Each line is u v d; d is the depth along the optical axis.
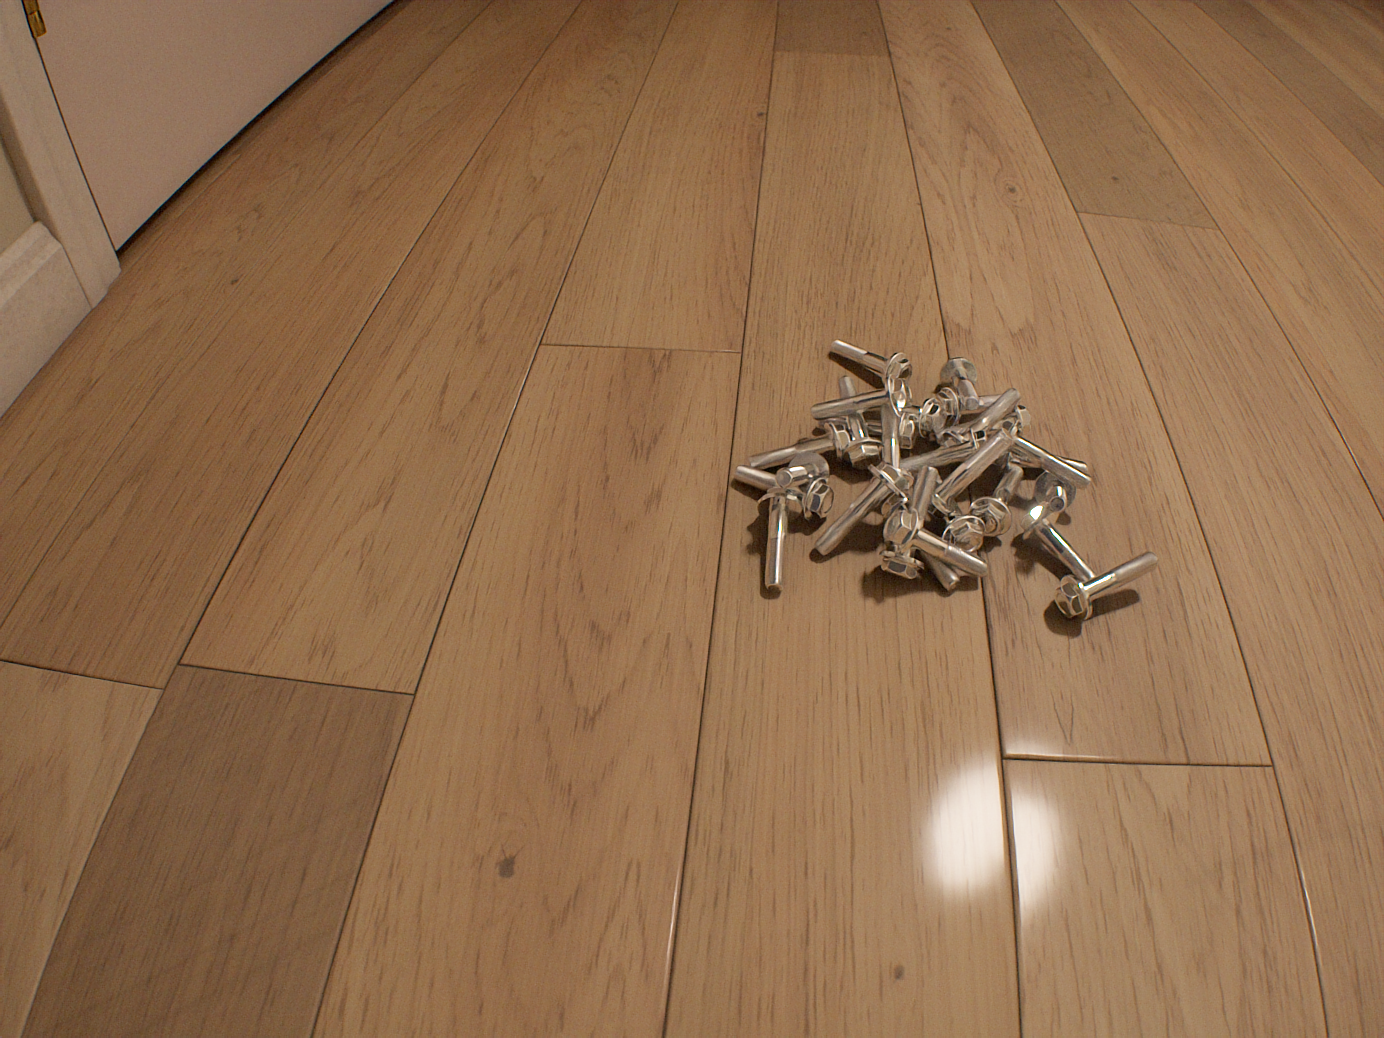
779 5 1.059
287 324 0.601
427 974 0.314
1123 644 0.403
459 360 0.564
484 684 0.401
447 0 1.140
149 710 0.392
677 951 0.320
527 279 0.624
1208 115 0.840
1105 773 0.360
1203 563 0.434
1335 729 0.364
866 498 0.435
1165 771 0.358
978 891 0.330
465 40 1.004
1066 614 0.409
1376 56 1.090
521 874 0.341
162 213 0.741
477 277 0.629
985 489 0.473
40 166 0.552
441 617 0.428
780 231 0.658
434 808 0.360
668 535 0.458
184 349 0.589
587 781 0.368
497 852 0.347
